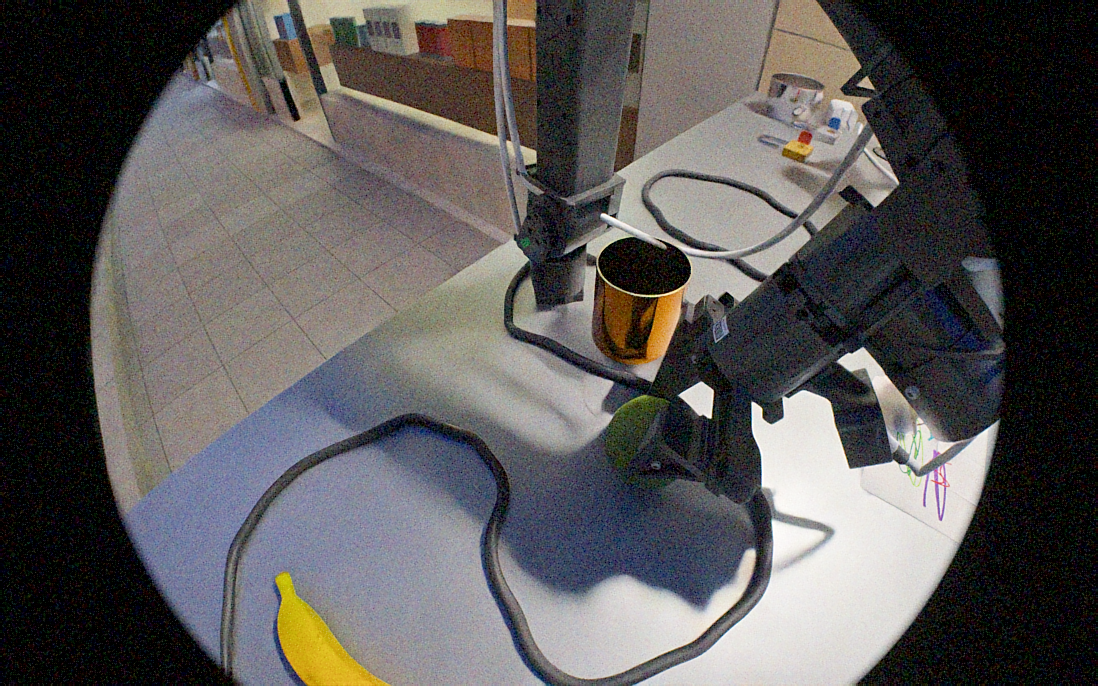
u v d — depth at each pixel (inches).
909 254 5.13
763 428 13.14
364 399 14.50
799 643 9.06
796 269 7.26
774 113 30.06
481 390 14.57
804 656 8.84
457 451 13.07
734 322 8.35
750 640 9.26
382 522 11.64
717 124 29.26
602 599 10.17
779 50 32.99
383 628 9.80
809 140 24.70
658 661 8.88
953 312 5.41
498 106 11.99
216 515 11.71
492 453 12.69
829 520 11.04
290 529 11.49
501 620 9.92
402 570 10.76
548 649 9.45
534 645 9.28
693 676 8.86
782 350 7.52
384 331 16.64
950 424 5.76
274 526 11.54
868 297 6.31
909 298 5.72
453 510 11.84
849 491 11.54
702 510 11.54
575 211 12.63
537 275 16.41
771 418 8.43
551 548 11.07
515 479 12.40
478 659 9.34
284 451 13.20
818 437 12.79
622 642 9.48
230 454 13.14
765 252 19.08
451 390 14.62
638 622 9.76
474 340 16.13
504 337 16.17
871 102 4.84
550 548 11.07
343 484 12.43
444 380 14.92
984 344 5.13
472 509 11.85
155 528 11.26
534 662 9.00
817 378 8.09
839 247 6.52
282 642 8.55
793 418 13.31
